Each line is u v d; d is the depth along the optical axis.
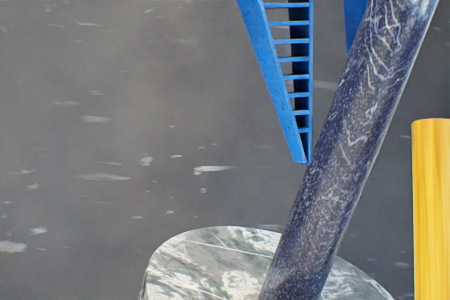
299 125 0.541
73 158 0.815
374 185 0.876
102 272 0.812
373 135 0.518
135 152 0.829
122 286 0.814
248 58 0.856
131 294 0.814
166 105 0.837
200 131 0.838
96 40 0.832
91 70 0.828
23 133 0.802
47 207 0.803
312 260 0.548
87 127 0.822
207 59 0.847
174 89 0.840
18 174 0.797
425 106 0.903
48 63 0.816
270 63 0.524
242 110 0.849
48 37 0.818
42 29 0.817
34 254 0.795
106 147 0.824
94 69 0.829
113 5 0.840
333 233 0.542
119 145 0.827
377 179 0.878
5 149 0.795
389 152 0.886
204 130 0.839
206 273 0.585
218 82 0.847
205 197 0.832
